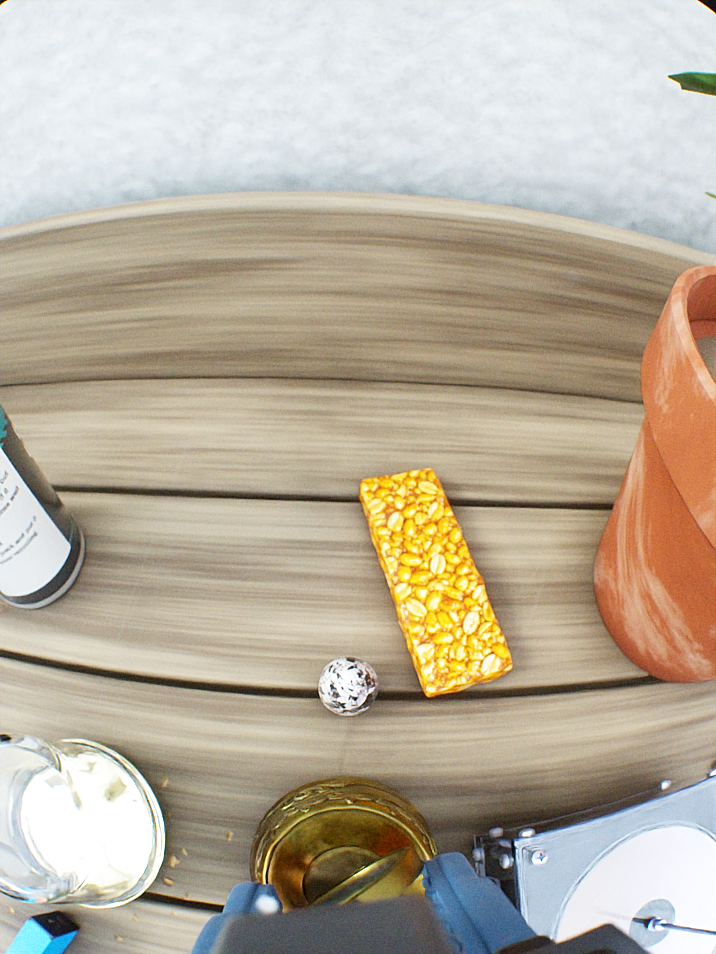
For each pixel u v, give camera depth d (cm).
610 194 24.7
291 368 33.9
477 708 23.0
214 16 17.0
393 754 21.7
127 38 17.2
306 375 34.5
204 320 30.5
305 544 27.9
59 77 18.3
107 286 27.9
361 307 29.9
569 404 34.6
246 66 19.6
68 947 14.5
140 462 30.5
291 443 31.7
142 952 15.1
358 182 25.7
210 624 25.1
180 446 31.3
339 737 22.1
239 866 18.3
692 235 25.8
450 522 27.1
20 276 26.4
